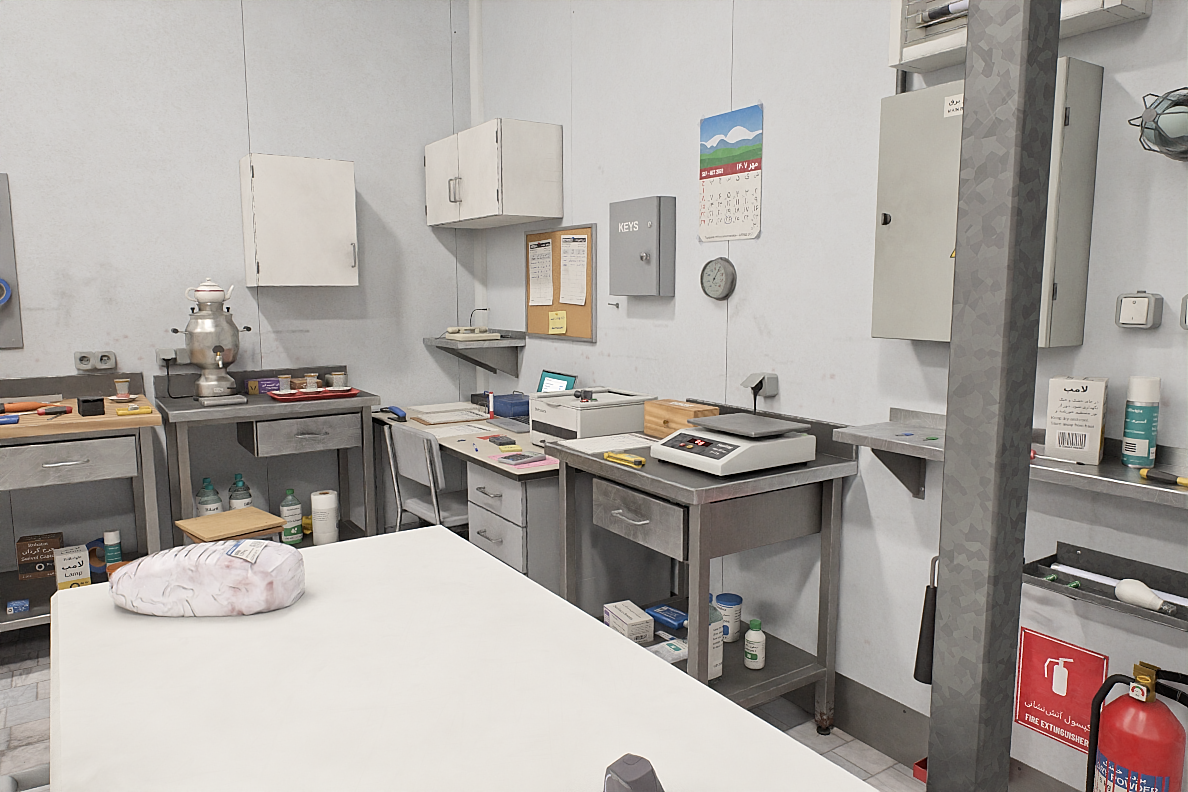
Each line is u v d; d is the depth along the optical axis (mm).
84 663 1031
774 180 2562
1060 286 1746
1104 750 1707
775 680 2356
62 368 3347
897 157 2006
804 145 2452
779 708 2628
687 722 888
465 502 3444
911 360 2198
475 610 1198
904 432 2087
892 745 2340
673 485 2101
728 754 827
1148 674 1671
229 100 3582
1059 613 1915
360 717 900
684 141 2906
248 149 3645
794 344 2542
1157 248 1691
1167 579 1717
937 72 2074
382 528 4089
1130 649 1791
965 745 826
